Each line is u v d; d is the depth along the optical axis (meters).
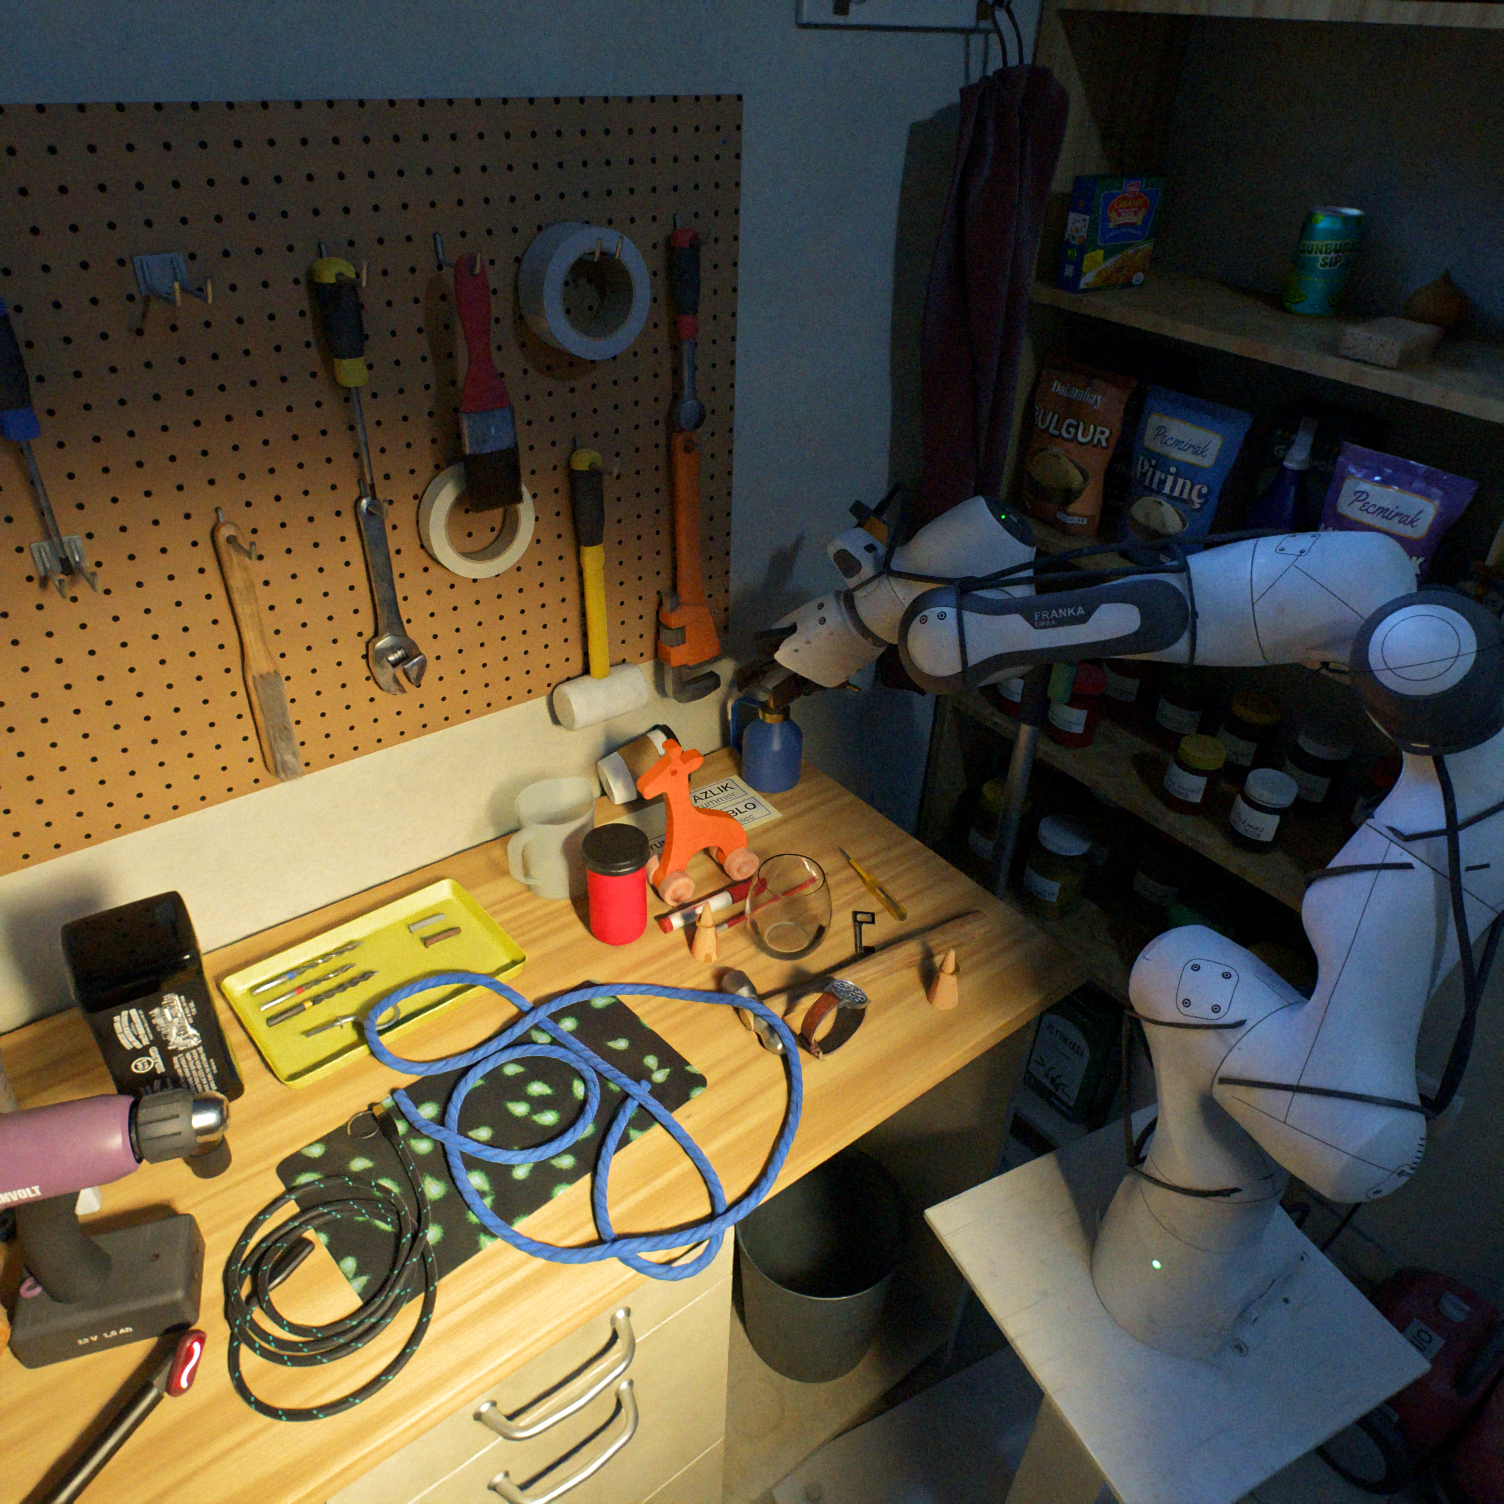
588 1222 0.942
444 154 0.953
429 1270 0.892
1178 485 1.409
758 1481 1.484
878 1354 1.629
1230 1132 0.946
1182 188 1.512
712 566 1.362
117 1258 0.849
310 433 0.991
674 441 1.217
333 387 0.985
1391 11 1.031
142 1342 0.845
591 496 1.165
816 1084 1.070
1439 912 0.814
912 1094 1.083
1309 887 0.897
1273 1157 0.861
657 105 1.050
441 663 1.186
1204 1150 0.940
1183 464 1.398
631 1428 1.000
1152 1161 0.994
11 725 0.949
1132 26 1.373
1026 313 1.402
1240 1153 0.938
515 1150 0.995
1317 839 1.530
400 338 1.002
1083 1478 1.221
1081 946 1.792
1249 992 0.891
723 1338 1.121
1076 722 1.659
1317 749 1.512
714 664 1.476
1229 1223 0.947
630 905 1.174
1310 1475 1.617
